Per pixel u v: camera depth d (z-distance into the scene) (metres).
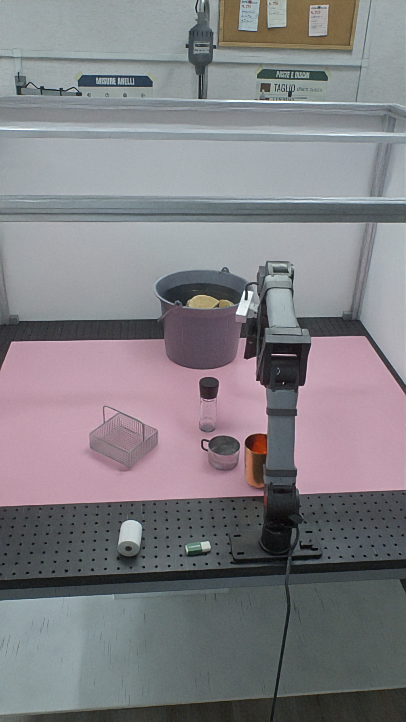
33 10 2.248
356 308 2.182
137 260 2.045
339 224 2.045
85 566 1.194
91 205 0.811
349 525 1.312
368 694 1.789
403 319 1.831
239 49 2.387
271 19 2.335
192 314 1.746
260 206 0.832
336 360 1.942
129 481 1.412
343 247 2.089
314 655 1.641
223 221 0.839
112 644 1.651
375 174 1.957
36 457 1.478
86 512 1.322
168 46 2.356
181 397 1.728
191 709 1.735
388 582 1.861
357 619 1.743
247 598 1.794
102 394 1.729
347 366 1.911
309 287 2.155
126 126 1.824
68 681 1.556
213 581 1.233
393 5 2.365
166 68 2.394
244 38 2.361
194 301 1.859
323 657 1.636
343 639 1.686
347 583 1.853
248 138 1.223
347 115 1.866
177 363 1.884
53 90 2.289
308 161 1.927
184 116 1.825
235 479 1.430
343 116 1.867
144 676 1.574
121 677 1.570
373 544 1.267
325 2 2.327
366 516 1.338
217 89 2.453
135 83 2.410
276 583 1.254
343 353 1.984
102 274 2.059
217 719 1.712
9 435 1.550
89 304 2.111
